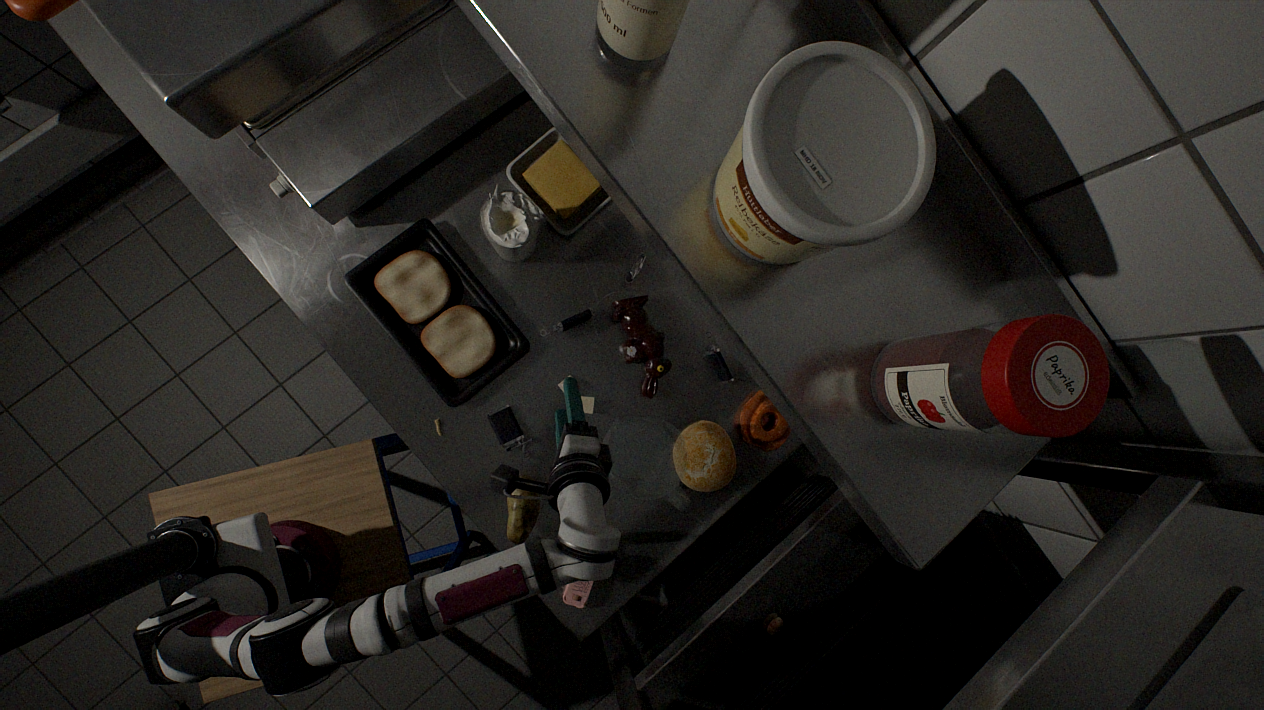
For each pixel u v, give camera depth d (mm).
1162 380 474
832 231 357
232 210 838
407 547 1696
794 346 476
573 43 450
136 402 1579
